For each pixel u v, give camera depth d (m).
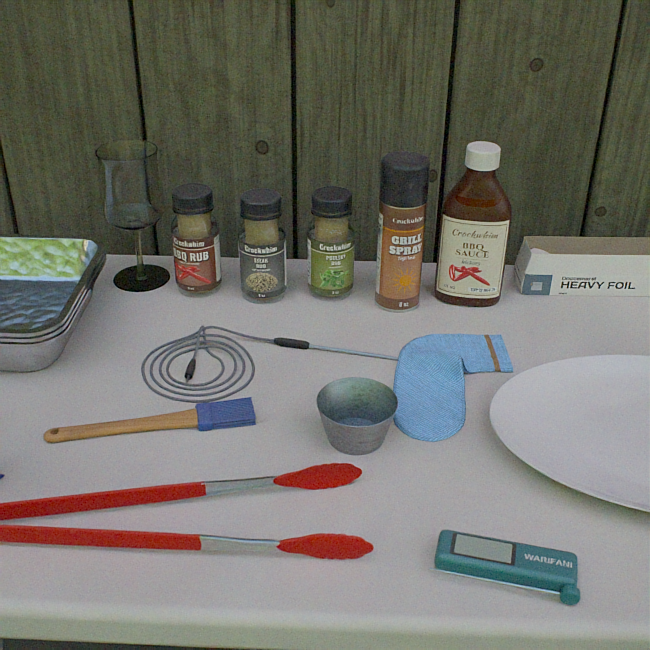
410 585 0.685
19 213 1.203
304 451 0.824
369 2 1.032
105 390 0.905
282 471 0.800
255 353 0.968
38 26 1.063
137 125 1.127
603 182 1.144
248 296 1.077
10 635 0.679
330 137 1.126
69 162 1.159
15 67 1.092
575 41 1.047
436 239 1.221
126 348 0.974
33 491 0.773
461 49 1.058
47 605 0.666
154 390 0.901
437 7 1.032
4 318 0.997
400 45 1.058
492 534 0.733
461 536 0.705
